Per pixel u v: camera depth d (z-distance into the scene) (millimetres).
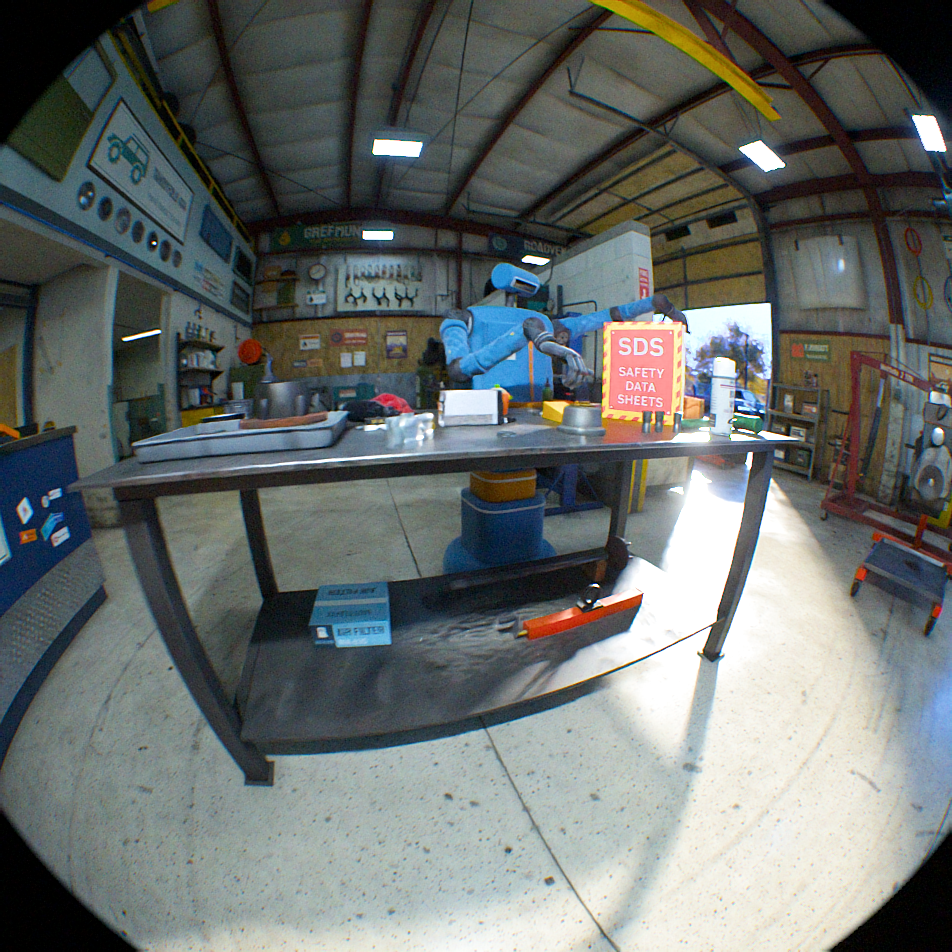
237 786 581
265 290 5733
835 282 2834
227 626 1263
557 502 3030
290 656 915
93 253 1231
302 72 1945
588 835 552
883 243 1790
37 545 683
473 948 262
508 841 556
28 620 517
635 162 3703
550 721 947
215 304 4066
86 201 855
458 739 884
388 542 2235
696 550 2057
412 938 278
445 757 817
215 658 1058
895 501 2575
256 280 5598
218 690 575
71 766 291
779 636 1150
